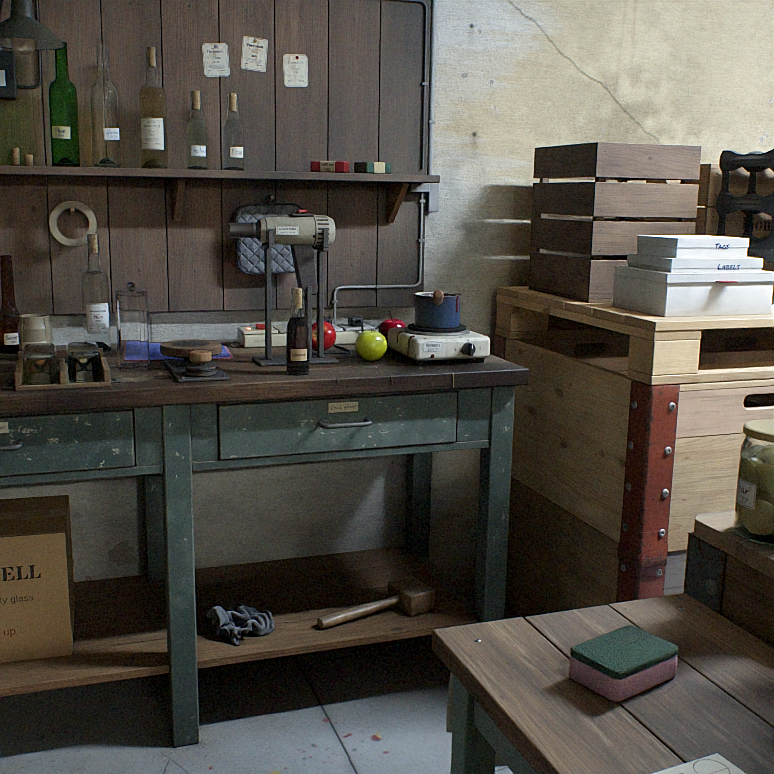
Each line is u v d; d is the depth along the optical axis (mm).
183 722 2164
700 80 2970
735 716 879
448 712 1144
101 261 2444
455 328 2319
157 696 2390
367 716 2317
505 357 2795
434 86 2687
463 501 2978
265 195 2551
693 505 2222
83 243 2362
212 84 2450
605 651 932
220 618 2268
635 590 2220
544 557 2638
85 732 2224
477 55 2710
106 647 2219
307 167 2574
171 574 2086
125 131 2402
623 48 2861
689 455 2190
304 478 2787
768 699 910
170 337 2578
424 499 2833
